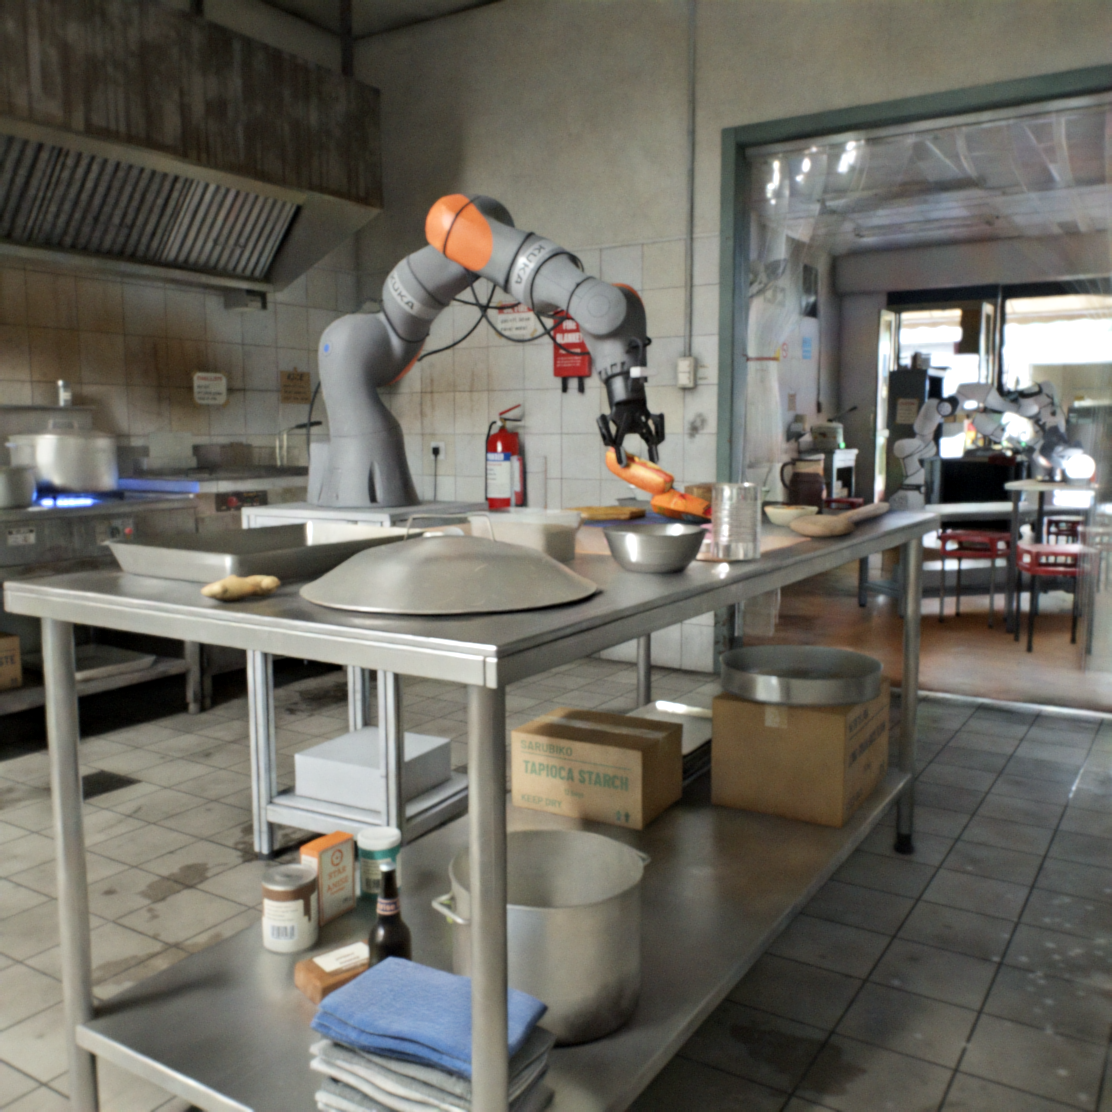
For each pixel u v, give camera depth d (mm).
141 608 1239
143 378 4255
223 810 2838
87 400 4051
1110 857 2509
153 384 4296
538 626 1062
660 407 4429
